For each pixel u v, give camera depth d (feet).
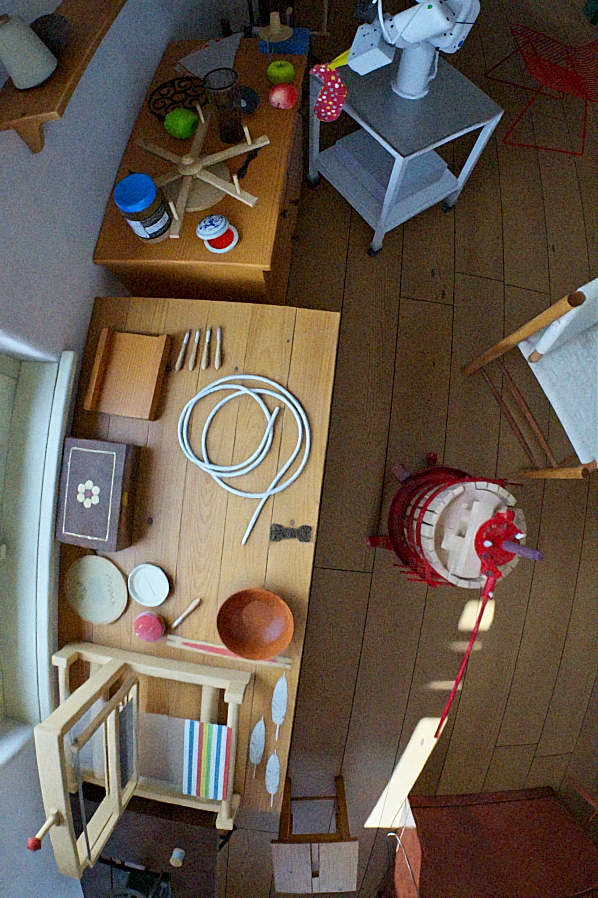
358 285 5.720
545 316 3.385
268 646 3.071
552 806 4.889
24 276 2.328
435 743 5.488
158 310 3.269
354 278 5.724
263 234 3.081
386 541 5.089
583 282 5.694
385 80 3.590
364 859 5.417
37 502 2.892
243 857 5.440
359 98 3.581
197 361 3.251
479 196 5.755
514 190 5.756
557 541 5.572
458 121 3.563
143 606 3.192
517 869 3.685
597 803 4.612
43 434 2.908
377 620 5.566
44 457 2.904
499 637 5.535
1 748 2.425
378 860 5.412
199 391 3.243
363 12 1.879
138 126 3.136
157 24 2.836
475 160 4.476
